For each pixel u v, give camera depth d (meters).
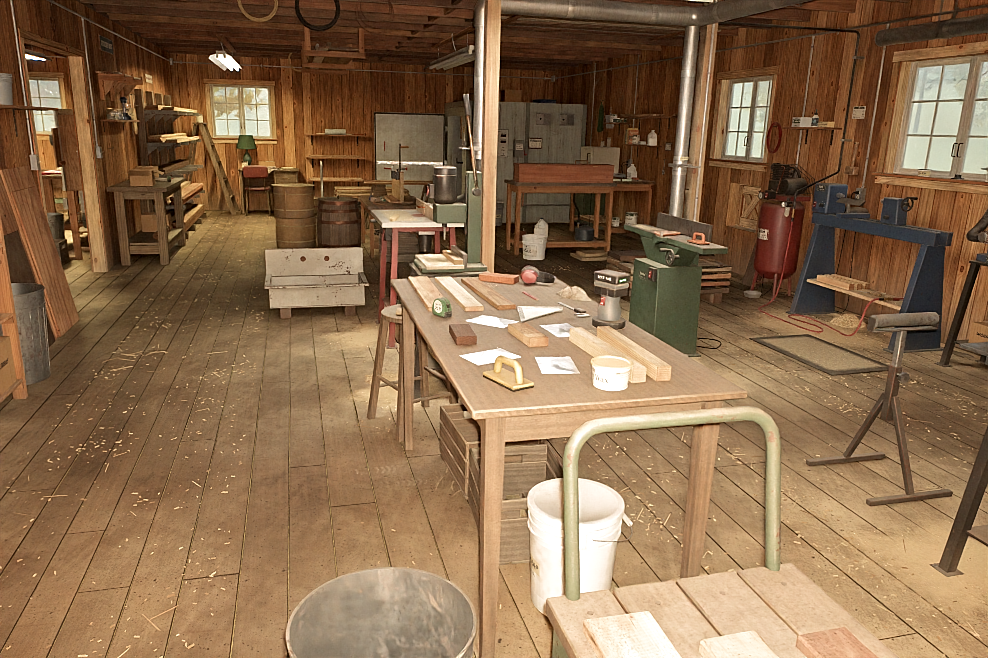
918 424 4.096
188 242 9.545
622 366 2.041
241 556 2.691
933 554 2.809
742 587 1.574
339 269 6.442
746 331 5.934
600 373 2.037
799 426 4.026
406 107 13.436
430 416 4.031
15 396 4.111
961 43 5.473
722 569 2.686
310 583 2.541
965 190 5.475
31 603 2.398
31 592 2.455
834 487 3.334
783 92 7.472
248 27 8.577
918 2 5.829
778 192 7.018
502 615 2.400
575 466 1.496
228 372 4.652
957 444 3.841
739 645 1.355
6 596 2.432
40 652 2.180
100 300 6.399
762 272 7.105
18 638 2.236
